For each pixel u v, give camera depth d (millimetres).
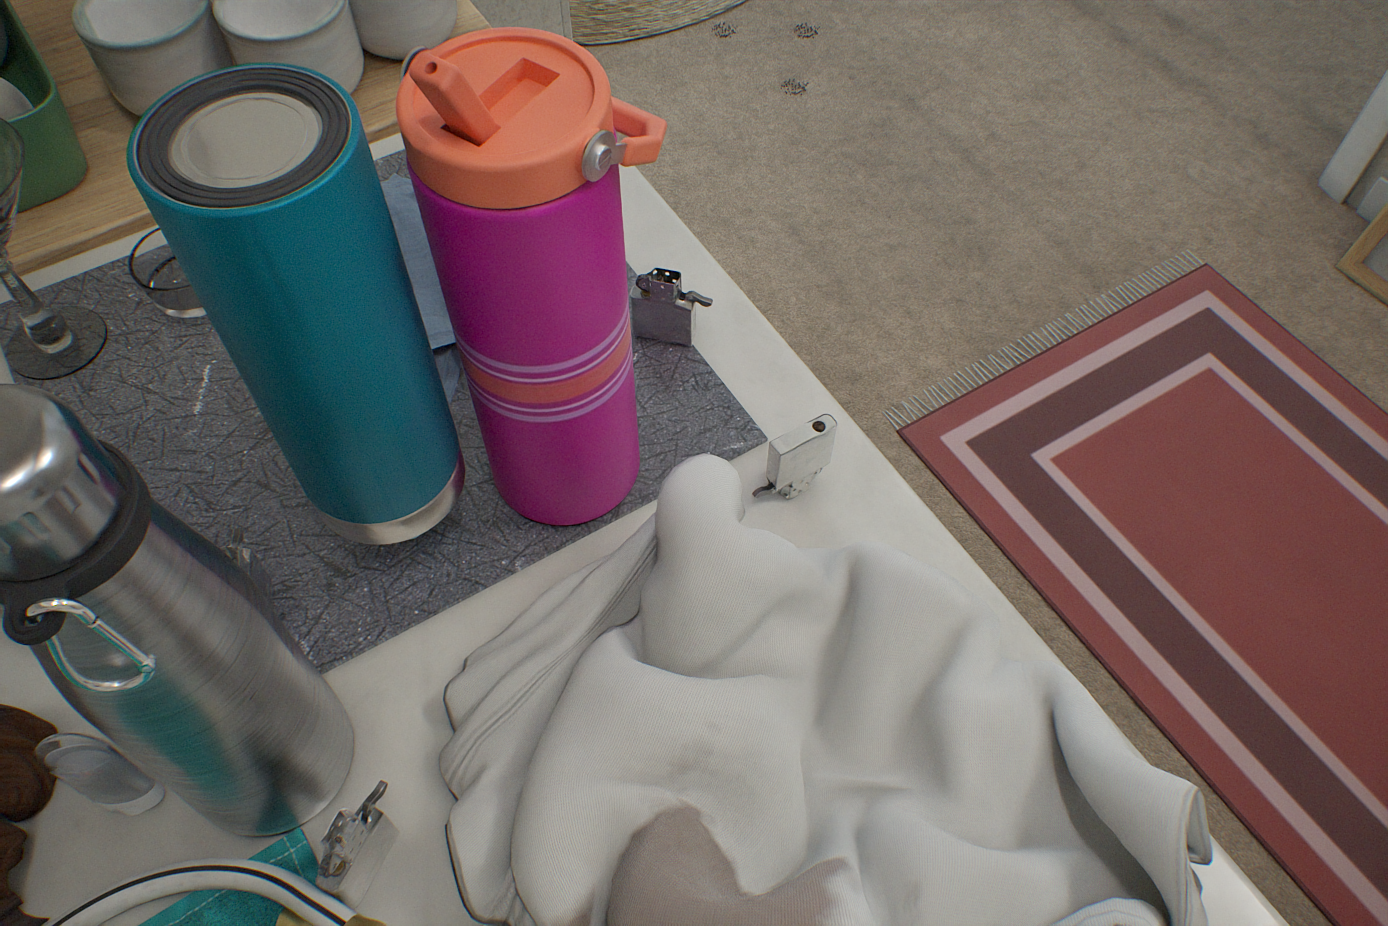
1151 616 1549
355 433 441
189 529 371
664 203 713
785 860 448
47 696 531
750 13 2305
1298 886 1357
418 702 528
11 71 799
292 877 459
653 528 521
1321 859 1371
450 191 390
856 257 1930
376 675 536
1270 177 2034
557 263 418
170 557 349
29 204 723
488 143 386
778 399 626
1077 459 1692
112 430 611
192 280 380
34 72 788
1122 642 1527
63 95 792
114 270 675
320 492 481
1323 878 1358
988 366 1793
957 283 1896
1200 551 1604
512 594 559
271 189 347
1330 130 2102
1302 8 2304
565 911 435
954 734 455
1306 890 1351
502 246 405
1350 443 1706
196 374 632
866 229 1966
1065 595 1566
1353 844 1380
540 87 416
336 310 387
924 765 467
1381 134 1874
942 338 1830
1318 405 1746
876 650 480
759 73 2200
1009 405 1748
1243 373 1781
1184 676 1500
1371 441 1708
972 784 449
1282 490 1661
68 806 502
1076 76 2191
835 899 404
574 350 462
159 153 356
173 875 472
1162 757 1446
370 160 375
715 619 473
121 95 746
